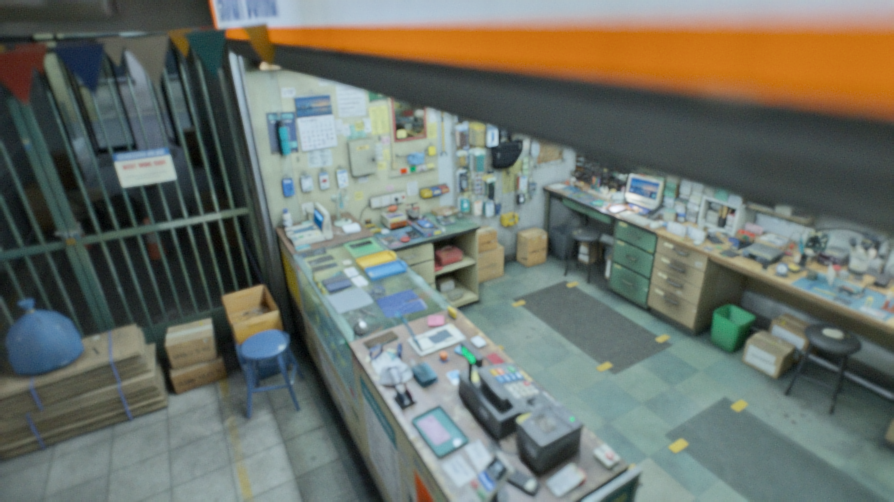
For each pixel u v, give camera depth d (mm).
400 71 878
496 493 1499
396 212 3977
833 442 2826
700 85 336
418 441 1735
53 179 2877
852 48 255
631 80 385
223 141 5163
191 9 2913
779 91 294
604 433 2922
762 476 2624
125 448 2891
